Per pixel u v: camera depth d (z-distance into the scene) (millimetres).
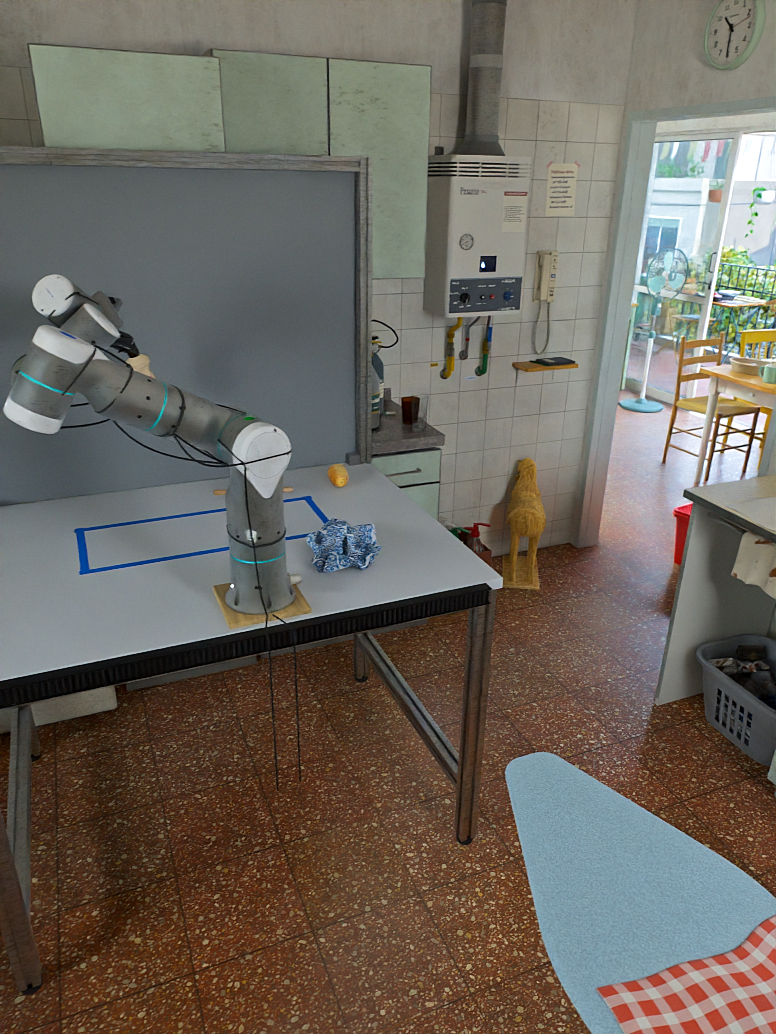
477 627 1926
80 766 2515
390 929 1987
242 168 2106
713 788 2471
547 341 3562
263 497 1595
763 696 2557
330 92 2503
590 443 3837
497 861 2191
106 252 2089
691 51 2909
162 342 2238
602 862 1144
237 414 1604
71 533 2074
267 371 2396
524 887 2112
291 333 2379
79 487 2305
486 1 2748
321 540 2002
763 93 2648
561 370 3685
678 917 1060
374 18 2773
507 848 2235
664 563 3933
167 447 2363
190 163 2050
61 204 2004
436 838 2264
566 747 2639
